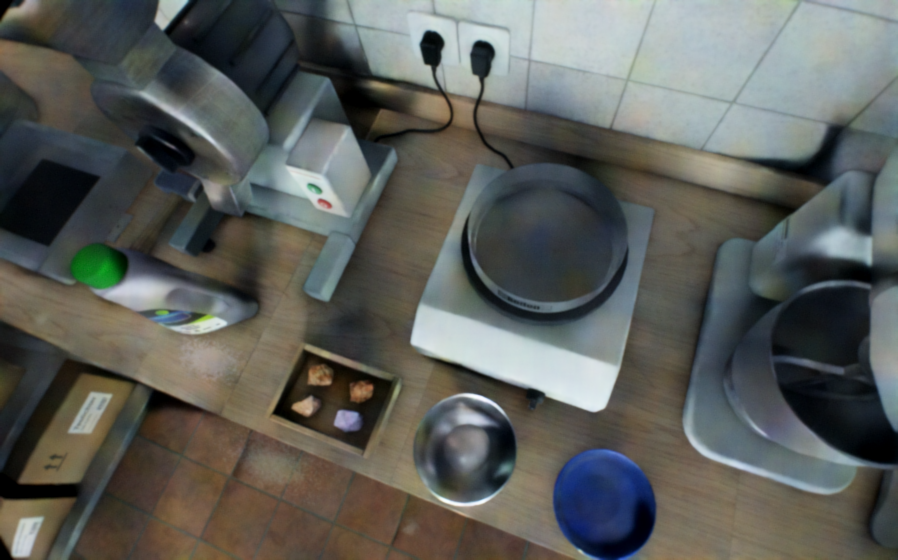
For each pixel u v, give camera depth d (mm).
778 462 555
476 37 641
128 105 454
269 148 600
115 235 776
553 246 577
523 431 619
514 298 510
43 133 813
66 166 822
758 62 546
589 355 546
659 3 521
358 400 629
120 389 1391
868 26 464
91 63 408
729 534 557
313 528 1384
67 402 1229
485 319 571
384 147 762
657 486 583
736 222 727
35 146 854
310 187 615
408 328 686
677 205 745
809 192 686
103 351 697
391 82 793
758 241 711
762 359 471
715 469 587
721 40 536
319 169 578
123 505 1436
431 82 772
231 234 769
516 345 564
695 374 608
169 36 483
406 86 787
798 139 625
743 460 558
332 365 663
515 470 600
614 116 706
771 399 461
